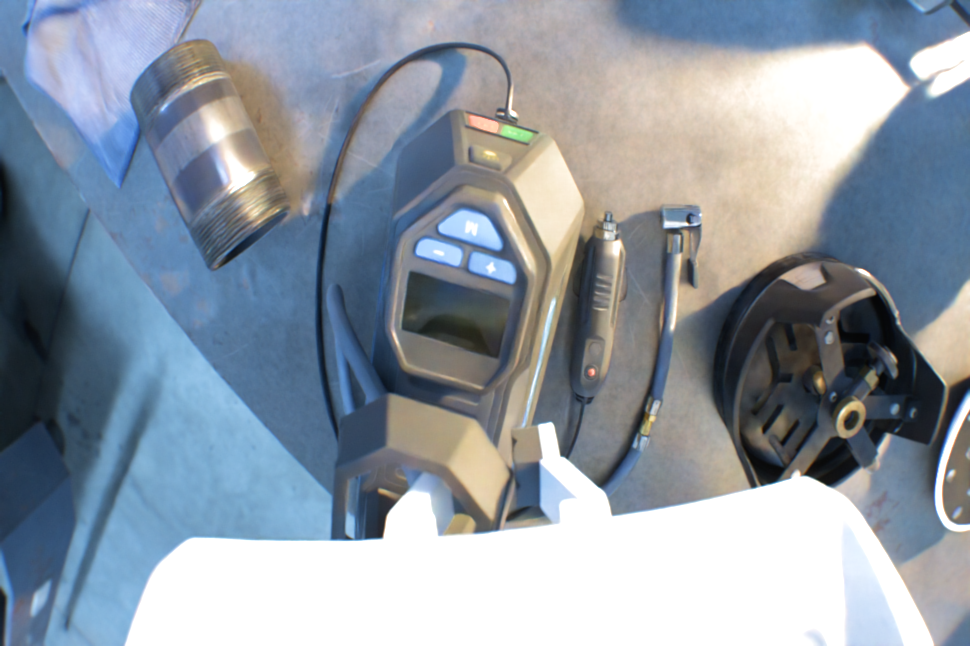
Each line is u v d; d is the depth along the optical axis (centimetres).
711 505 11.7
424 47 25.7
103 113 27.9
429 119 26.9
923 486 30.8
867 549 9.2
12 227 129.0
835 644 8.0
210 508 152.1
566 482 14.1
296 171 28.3
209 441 143.1
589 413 31.2
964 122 22.8
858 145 24.5
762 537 10.6
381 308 18.7
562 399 31.1
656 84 25.1
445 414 14.7
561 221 19.1
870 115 23.9
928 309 26.8
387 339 19.0
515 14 24.8
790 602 9.1
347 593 10.6
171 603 10.1
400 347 17.6
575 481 14.0
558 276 19.5
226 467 145.4
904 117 23.6
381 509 20.1
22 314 139.2
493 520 14.1
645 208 27.2
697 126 25.5
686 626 9.2
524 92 26.0
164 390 139.5
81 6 25.5
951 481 27.5
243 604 10.2
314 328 31.3
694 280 26.7
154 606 9.9
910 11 21.6
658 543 11.0
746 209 26.5
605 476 32.5
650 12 24.0
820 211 26.0
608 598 10.0
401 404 14.6
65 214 125.2
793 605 9.0
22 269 133.4
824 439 24.0
